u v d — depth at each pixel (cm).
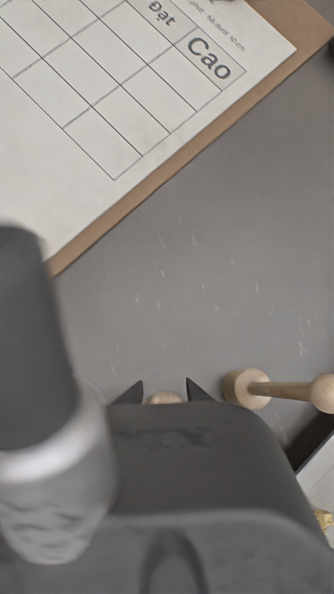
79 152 24.7
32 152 24.3
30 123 24.7
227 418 5.3
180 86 26.5
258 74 27.4
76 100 25.4
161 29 27.3
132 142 25.2
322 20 29.2
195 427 5.1
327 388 12.5
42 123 24.8
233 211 25.5
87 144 24.8
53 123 24.9
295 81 28.1
